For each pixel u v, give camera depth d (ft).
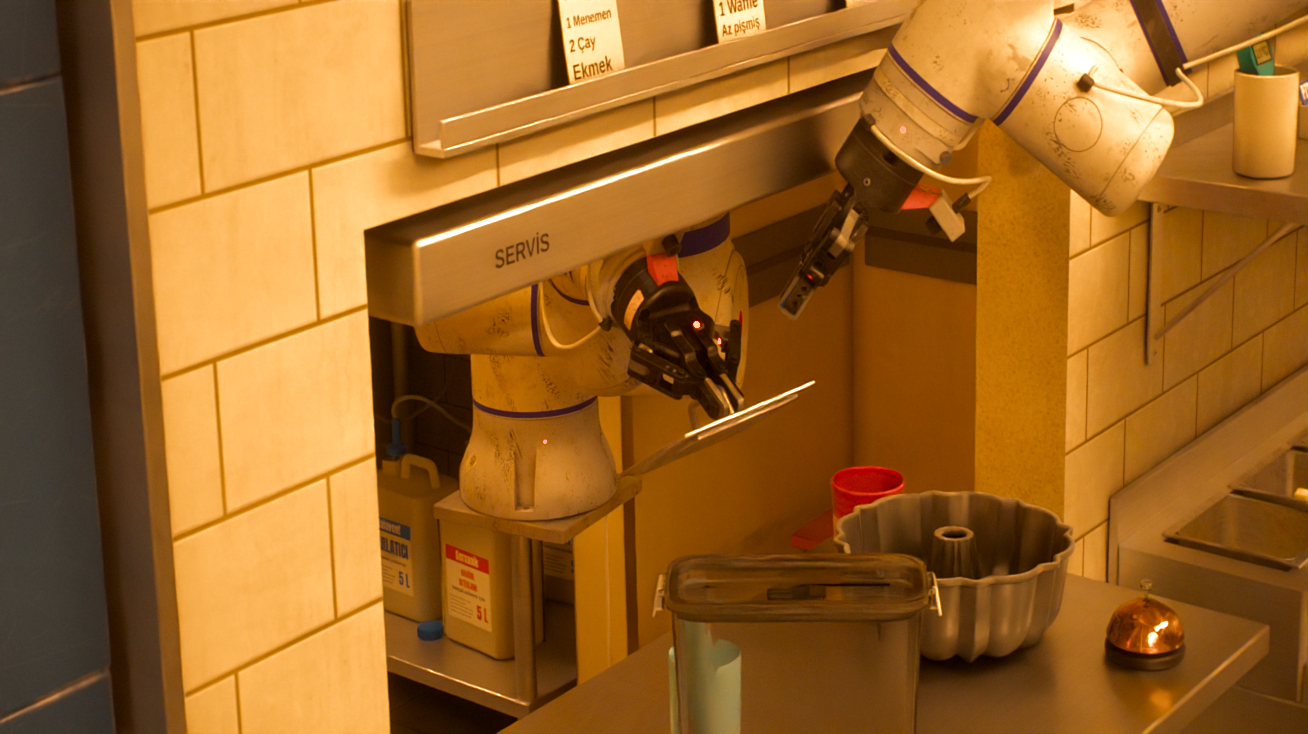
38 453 5.045
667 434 13.420
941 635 7.894
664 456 7.209
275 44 5.268
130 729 5.346
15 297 4.944
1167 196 8.612
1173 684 7.846
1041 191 8.529
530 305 7.918
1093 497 8.926
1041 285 8.608
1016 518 8.521
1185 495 9.501
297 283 5.418
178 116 5.069
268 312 5.357
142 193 5.000
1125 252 8.877
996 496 8.554
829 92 7.207
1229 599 8.782
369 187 5.568
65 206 5.018
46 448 5.061
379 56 5.538
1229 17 7.096
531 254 6.025
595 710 7.786
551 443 9.235
